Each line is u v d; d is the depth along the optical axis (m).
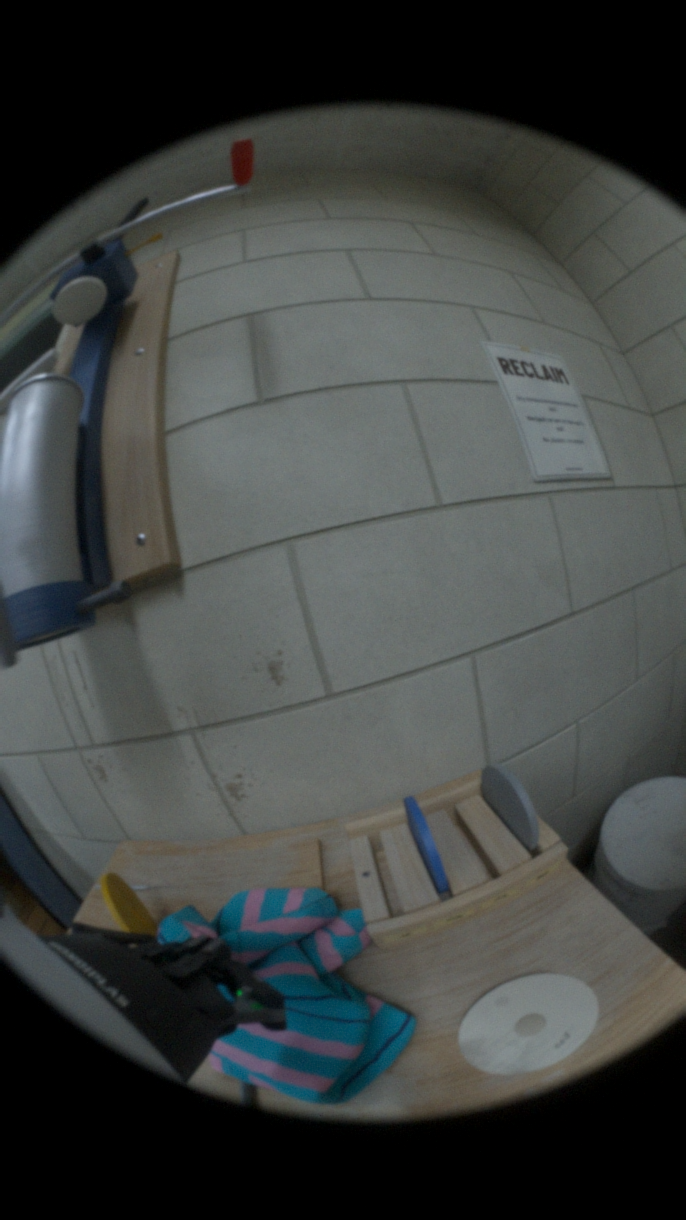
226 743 0.362
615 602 0.464
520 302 0.391
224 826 0.368
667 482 0.492
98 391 0.235
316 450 0.356
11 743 0.274
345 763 0.393
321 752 0.386
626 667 0.485
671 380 0.362
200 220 0.228
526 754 0.449
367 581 0.380
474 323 0.378
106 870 0.239
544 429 0.411
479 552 0.404
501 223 0.367
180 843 0.336
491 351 0.386
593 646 0.459
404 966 0.146
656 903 0.201
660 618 0.502
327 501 0.364
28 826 0.273
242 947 0.123
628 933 0.091
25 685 0.286
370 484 0.371
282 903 0.199
